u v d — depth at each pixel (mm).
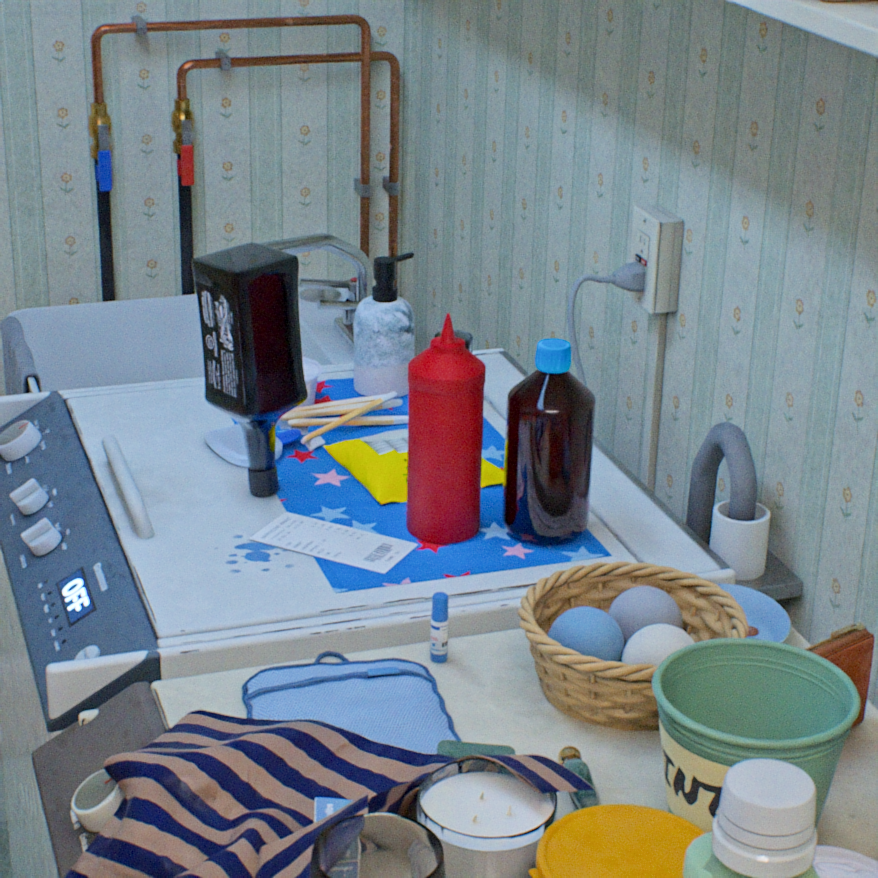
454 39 2815
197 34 2871
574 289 2140
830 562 1880
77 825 1505
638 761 1535
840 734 1337
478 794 1350
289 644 1723
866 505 1801
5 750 2345
